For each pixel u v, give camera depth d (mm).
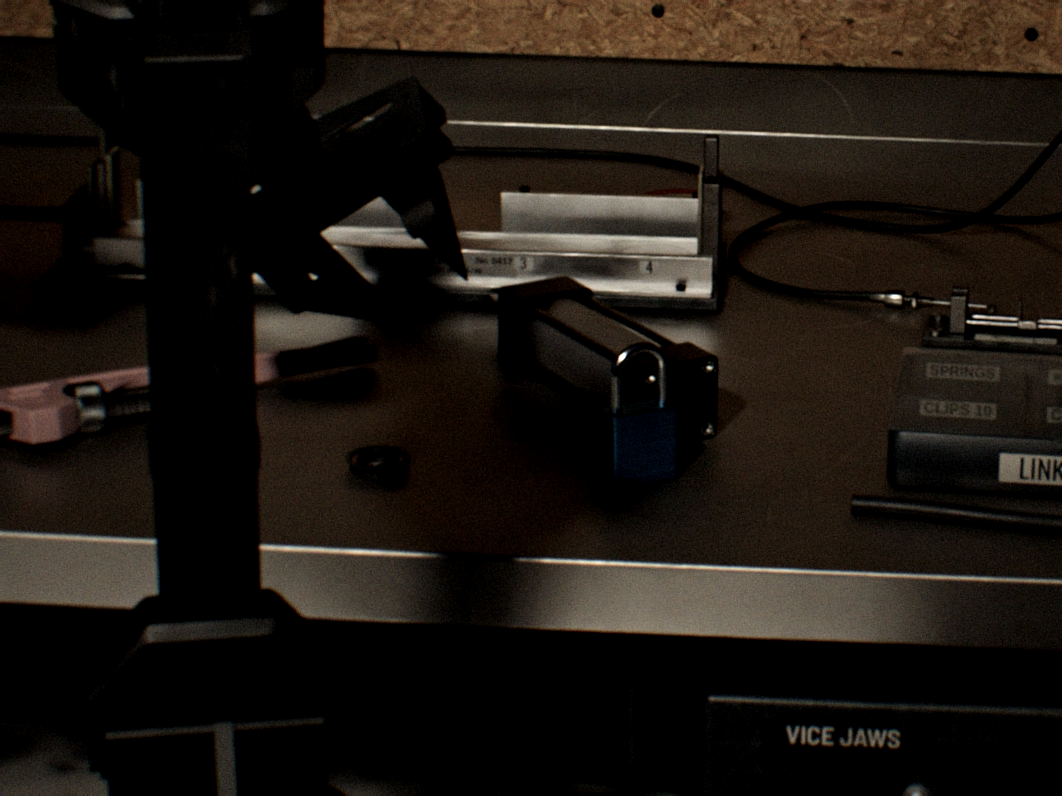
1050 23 2164
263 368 1596
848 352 1703
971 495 1483
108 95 1012
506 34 2179
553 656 2357
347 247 1762
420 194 1420
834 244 1924
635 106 2208
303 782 1122
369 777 1365
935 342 1718
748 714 1441
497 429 1555
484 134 2183
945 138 2208
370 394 1602
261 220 1417
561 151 2125
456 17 2176
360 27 2181
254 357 1048
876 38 2171
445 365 1655
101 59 1006
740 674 1459
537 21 2175
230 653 1091
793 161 2134
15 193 1979
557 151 2125
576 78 2203
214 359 1044
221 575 1083
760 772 1449
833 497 1474
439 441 1534
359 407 1581
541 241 1835
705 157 1794
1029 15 2163
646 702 1464
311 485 1464
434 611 1392
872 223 1961
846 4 2165
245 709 1122
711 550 1400
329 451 1513
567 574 1385
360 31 2181
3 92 2219
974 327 1739
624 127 2212
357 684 2370
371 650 2361
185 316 1034
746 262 1877
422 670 2364
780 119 2207
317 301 1453
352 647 2361
